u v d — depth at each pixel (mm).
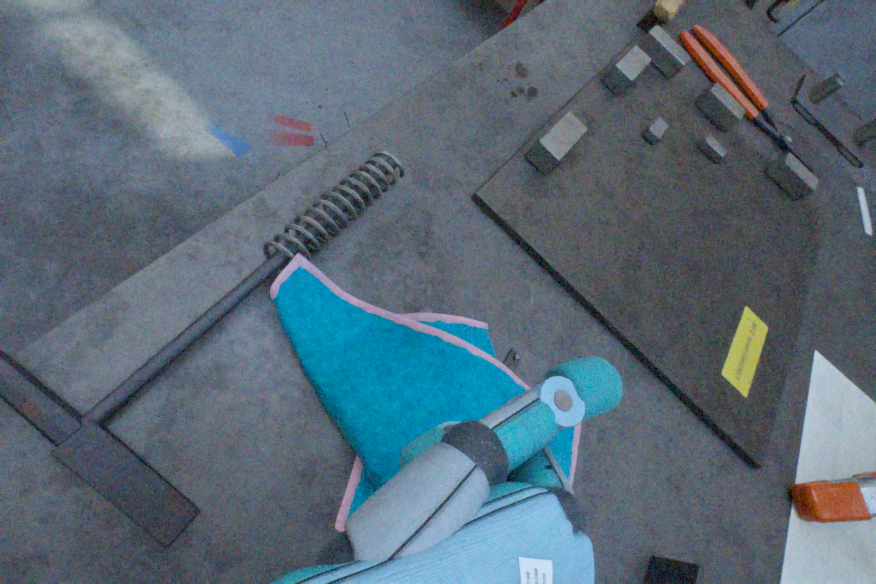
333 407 270
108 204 1085
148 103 1216
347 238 325
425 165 376
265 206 312
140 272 268
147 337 257
